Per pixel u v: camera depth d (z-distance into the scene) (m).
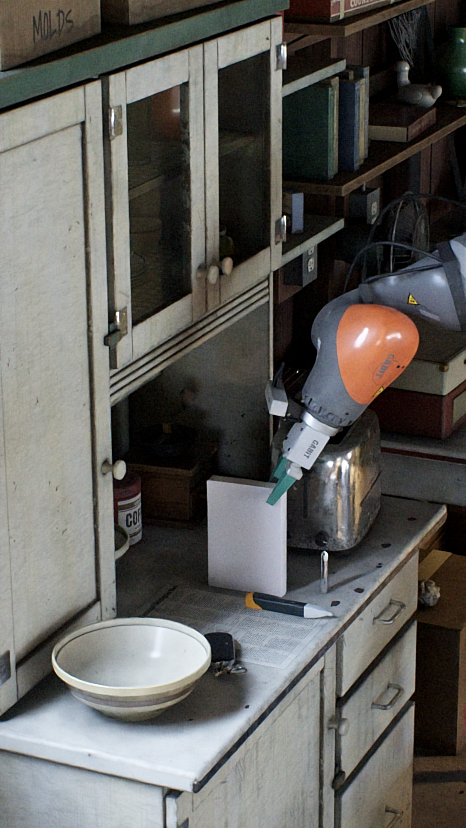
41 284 2.820
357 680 3.473
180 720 2.876
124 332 3.059
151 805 2.794
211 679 2.995
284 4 3.446
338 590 3.292
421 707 4.474
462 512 5.235
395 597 3.566
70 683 2.822
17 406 2.804
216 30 3.207
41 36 2.770
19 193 2.729
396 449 4.189
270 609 3.211
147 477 3.546
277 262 3.588
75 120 2.832
